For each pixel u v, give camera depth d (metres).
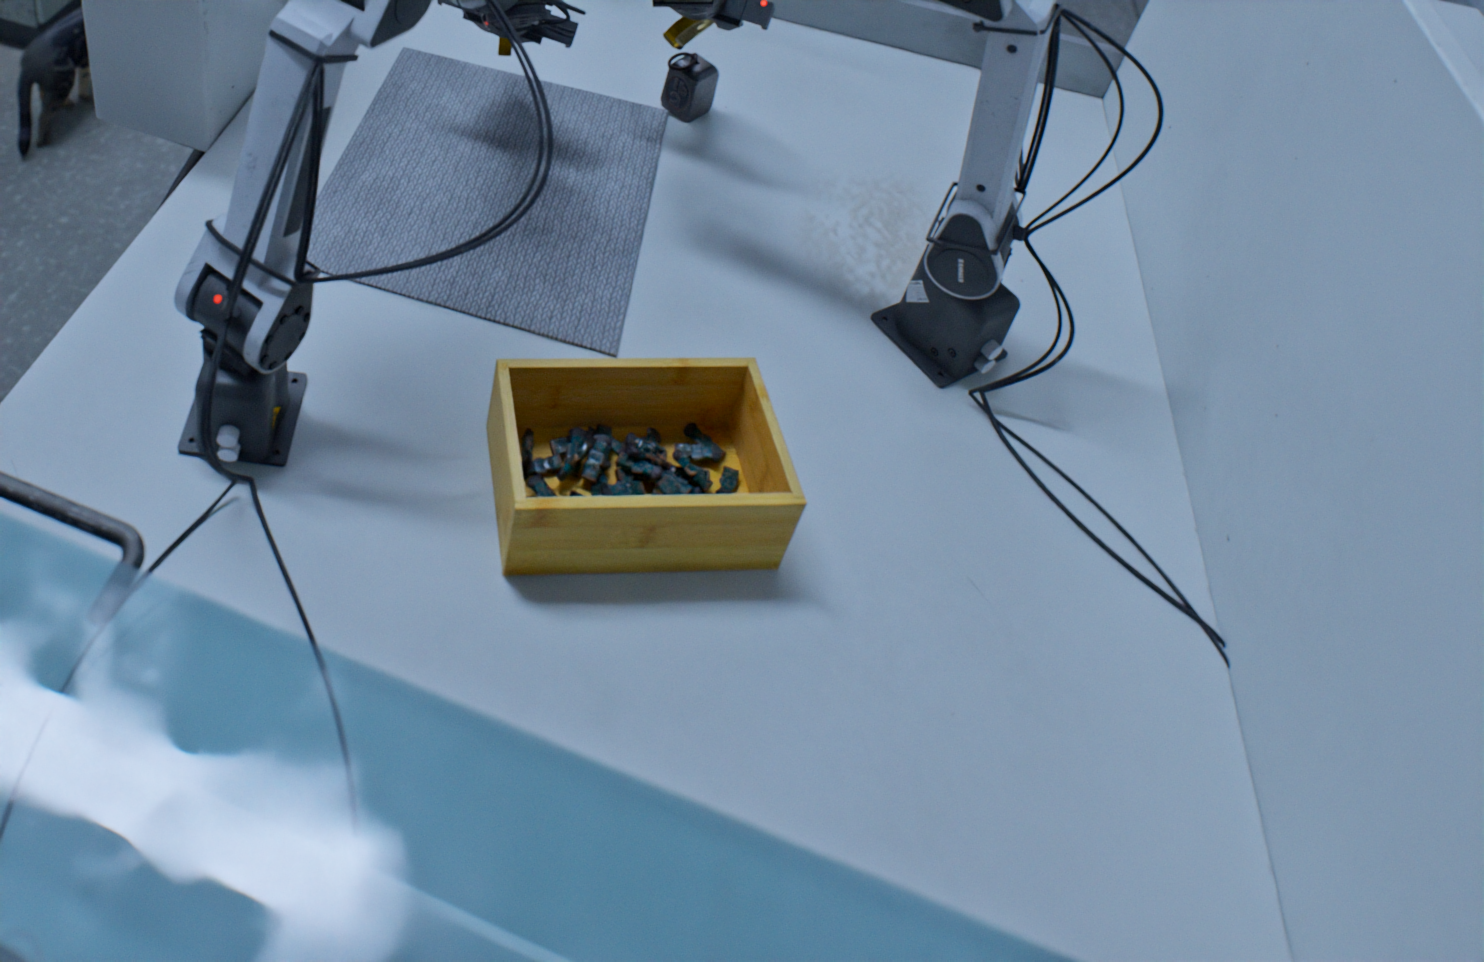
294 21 0.809
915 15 1.448
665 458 0.932
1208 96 1.125
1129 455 0.988
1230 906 0.716
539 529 0.824
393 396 0.982
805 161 1.280
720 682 0.805
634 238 1.155
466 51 1.405
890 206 1.228
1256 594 0.831
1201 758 0.787
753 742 0.774
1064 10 0.910
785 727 0.783
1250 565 0.848
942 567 0.889
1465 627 0.630
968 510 0.932
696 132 1.308
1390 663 0.679
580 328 1.054
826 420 0.995
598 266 1.119
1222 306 0.990
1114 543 0.918
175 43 1.172
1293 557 0.799
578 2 1.515
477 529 0.887
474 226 1.152
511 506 0.823
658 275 1.121
